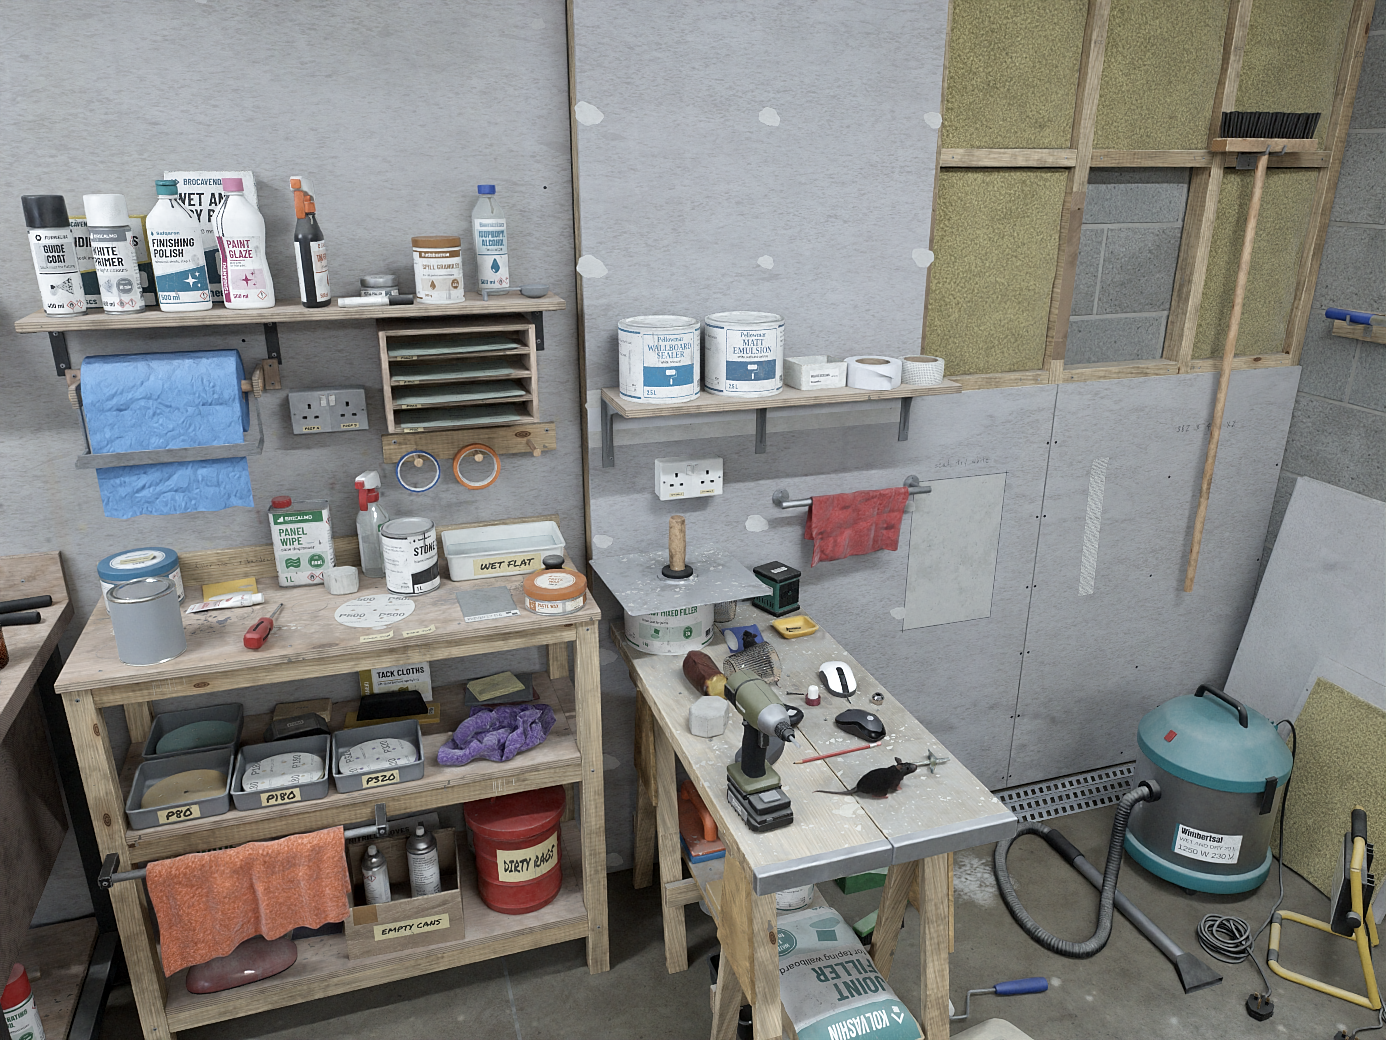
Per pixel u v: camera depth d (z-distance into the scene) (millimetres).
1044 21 2229
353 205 1955
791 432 2331
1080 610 2798
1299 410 2792
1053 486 2626
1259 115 2409
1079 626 2817
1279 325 2728
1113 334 2628
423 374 1977
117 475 1794
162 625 1744
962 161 2258
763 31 2015
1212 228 2533
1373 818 2437
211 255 1867
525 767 2044
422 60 1911
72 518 1979
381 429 2111
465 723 2095
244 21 1801
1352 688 2580
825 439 2365
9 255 1804
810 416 2332
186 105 1815
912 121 2176
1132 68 2332
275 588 2064
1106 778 2991
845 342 2299
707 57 1998
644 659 2125
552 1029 2132
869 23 2078
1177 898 2516
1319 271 2689
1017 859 2654
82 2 1719
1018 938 2385
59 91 1749
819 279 2228
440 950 2124
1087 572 2761
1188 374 2649
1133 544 2781
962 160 2257
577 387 2216
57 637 1913
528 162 2031
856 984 1837
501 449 2185
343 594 2031
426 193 1989
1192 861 2467
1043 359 2539
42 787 1950
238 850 1830
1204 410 2704
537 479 2256
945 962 1803
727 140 2064
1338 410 2680
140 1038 2106
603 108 1967
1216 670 3055
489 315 2105
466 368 2035
